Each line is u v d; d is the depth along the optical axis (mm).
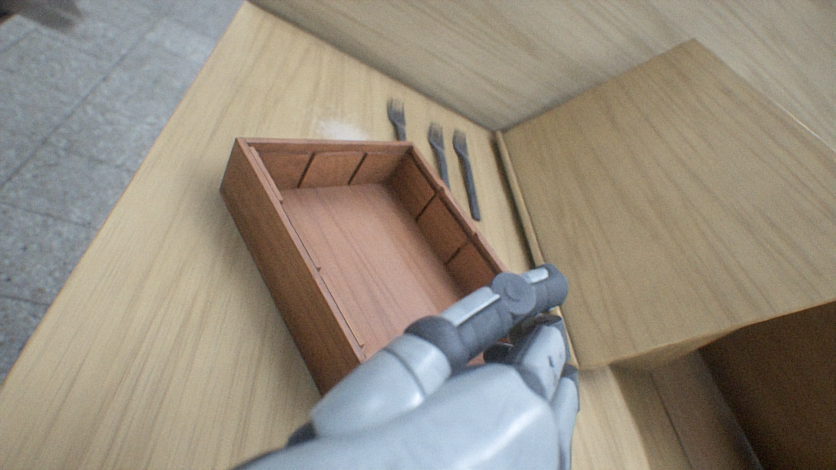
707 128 539
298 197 402
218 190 365
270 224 311
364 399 105
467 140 703
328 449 93
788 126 484
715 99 557
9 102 1257
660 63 647
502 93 732
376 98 624
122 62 1600
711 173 501
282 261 307
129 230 301
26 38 1432
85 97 1412
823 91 762
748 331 573
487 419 105
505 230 586
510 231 591
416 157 458
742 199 465
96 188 1236
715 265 441
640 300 461
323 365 292
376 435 97
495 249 542
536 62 694
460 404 106
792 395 511
